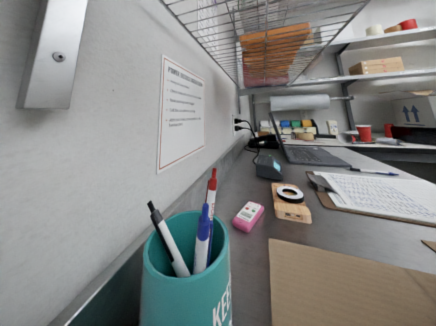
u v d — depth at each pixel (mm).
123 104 181
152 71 235
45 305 107
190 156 328
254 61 517
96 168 146
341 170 530
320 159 623
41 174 111
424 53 1424
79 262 127
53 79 107
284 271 193
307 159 625
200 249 107
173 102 279
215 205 345
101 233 145
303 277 185
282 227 272
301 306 157
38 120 111
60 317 105
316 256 212
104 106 159
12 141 99
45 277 108
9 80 100
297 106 1484
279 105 1532
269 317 152
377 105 1470
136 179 189
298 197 325
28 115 107
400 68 1241
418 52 1440
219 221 162
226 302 117
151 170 215
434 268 194
